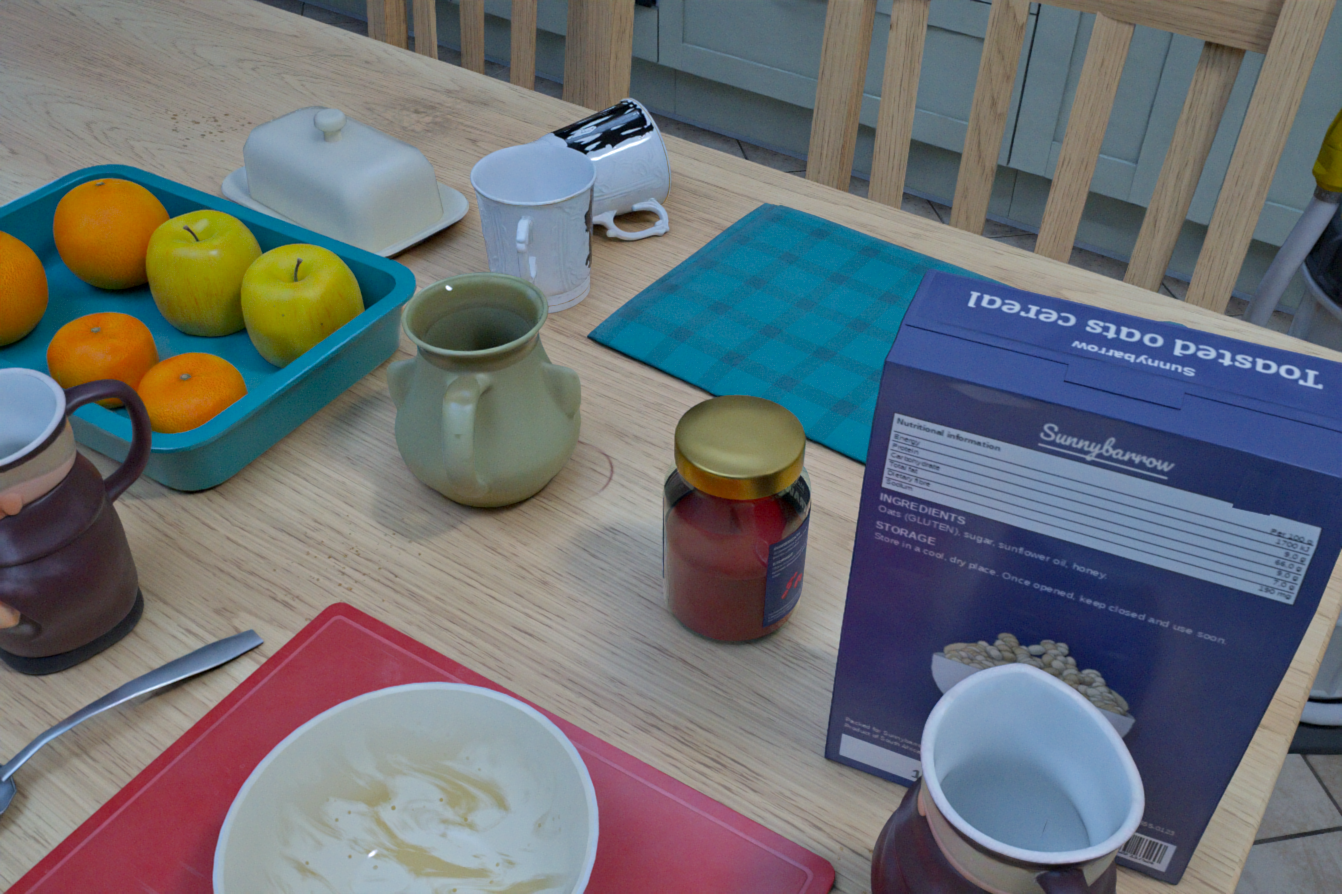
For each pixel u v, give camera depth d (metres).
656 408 0.769
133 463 0.613
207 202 0.861
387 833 0.521
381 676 0.597
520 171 0.852
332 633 0.618
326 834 0.508
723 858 0.524
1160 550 0.421
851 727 0.548
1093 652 0.461
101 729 0.580
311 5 3.279
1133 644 0.451
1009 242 2.374
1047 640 0.467
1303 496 0.389
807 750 0.574
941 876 0.422
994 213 2.431
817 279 0.873
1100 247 2.338
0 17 1.246
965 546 0.457
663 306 0.842
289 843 0.495
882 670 0.517
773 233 0.918
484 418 0.653
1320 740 1.471
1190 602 0.429
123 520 0.688
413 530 0.684
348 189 0.869
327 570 0.660
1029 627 0.467
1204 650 0.439
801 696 0.598
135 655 0.614
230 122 1.069
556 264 0.822
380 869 0.512
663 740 0.578
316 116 0.898
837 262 0.889
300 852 0.498
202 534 0.680
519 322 0.686
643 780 0.554
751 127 2.662
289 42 1.203
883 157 1.184
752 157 2.634
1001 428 0.419
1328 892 1.337
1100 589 0.442
